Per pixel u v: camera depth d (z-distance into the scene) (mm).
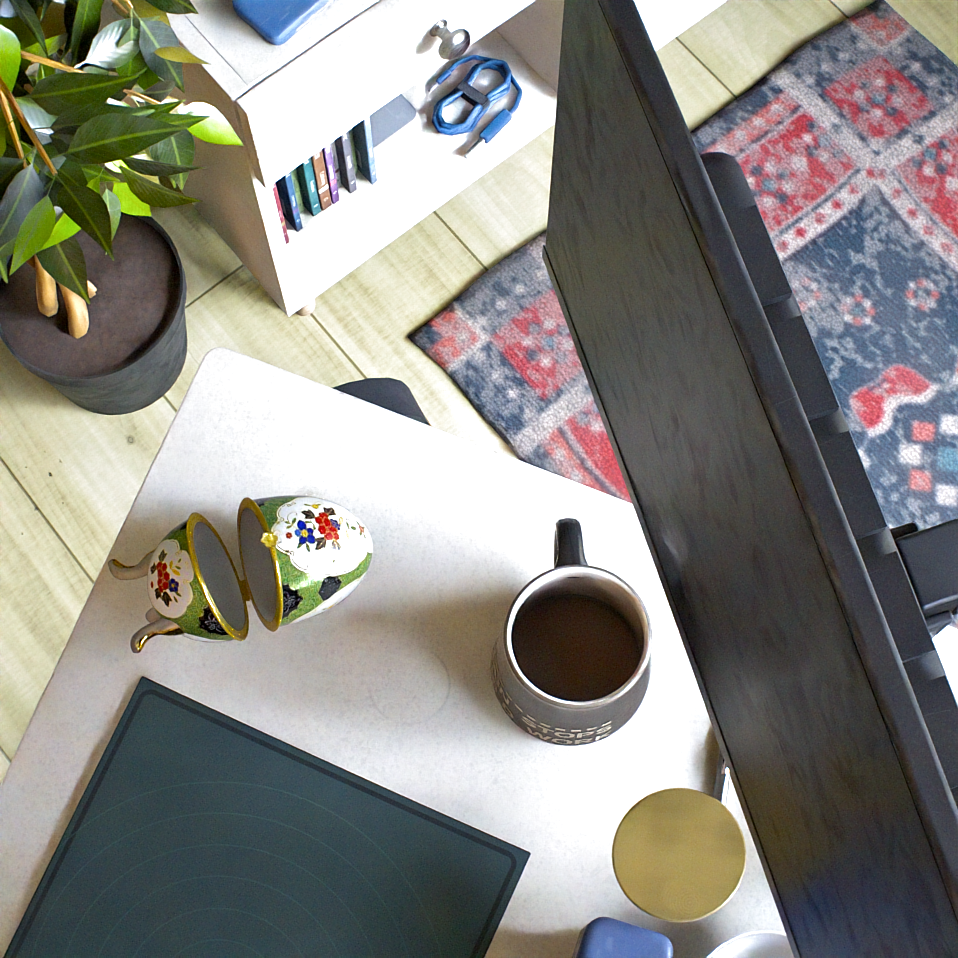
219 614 1041
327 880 1058
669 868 976
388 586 1119
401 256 2039
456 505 1136
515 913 1055
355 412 1156
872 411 1973
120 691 1098
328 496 1138
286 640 1108
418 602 1116
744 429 659
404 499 1137
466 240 2045
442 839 1066
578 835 1070
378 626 1111
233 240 1882
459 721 1092
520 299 2014
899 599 639
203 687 1099
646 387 816
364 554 1077
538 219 2054
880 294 2017
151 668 1102
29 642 1895
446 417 1977
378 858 1062
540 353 1994
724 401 676
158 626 1055
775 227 2044
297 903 1054
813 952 819
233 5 1456
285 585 1042
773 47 2129
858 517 649
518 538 1129
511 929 1052
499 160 1959
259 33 1464
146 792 1074
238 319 2014
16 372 1994
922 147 2079
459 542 1128
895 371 1988
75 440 1968
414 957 1043
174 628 1051
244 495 1138
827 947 784
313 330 2010
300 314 2010
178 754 1082
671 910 969
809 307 2012
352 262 1908
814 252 2034
